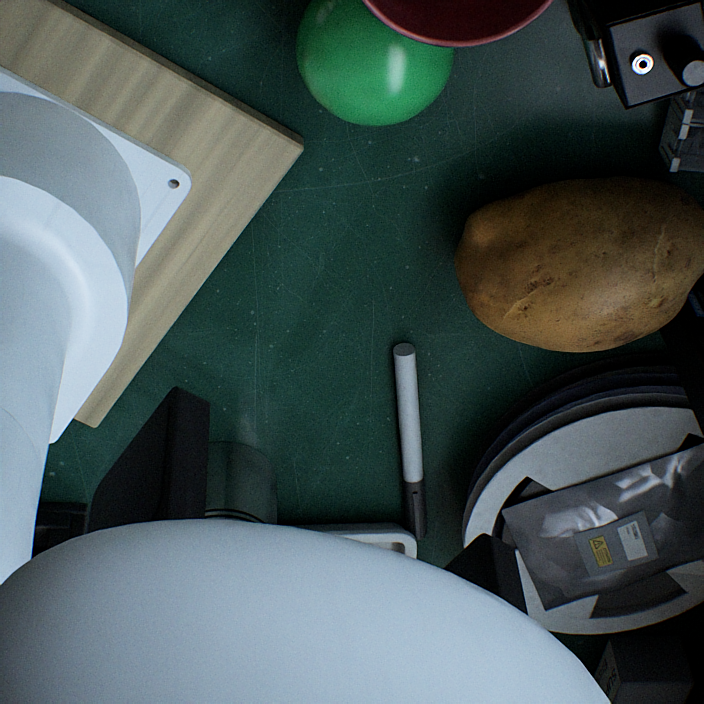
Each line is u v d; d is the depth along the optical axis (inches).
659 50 17.71
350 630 3.89
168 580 3.93
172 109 21.13
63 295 19.21
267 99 21.63
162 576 3.94
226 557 4.04
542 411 25.68
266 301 24.26
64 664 3.68
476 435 26.70
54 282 19.00
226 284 23.96
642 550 26.46
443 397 26.00
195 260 23.04
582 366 25.64
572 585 27.15
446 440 26.74
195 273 23.21
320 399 25.84
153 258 22.95
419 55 18.77
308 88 19.68
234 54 21.07
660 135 22.47
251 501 25.23
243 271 23.80
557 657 4.47
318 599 3.96
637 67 17.73
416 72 18.87
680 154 22.45
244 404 25.81
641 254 20.95
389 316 24.65
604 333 21.59
